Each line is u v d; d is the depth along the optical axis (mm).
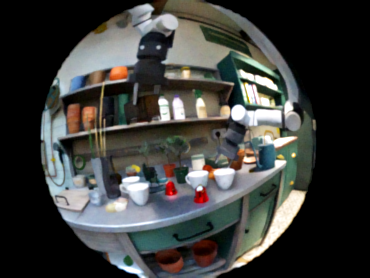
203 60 1152
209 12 1071
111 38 839
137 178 602
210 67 1174
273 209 611
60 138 538
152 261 621
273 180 568
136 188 487
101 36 791
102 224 277
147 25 253
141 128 828
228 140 562
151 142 963
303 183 1022
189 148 957
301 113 249
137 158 924
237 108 494
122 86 755
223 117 911
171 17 223
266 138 673
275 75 1235
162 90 975
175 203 439
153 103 341
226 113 984
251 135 1269
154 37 250
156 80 319
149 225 317
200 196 417
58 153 616
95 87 641
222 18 1184
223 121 1090
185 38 1103
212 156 1028
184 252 739
